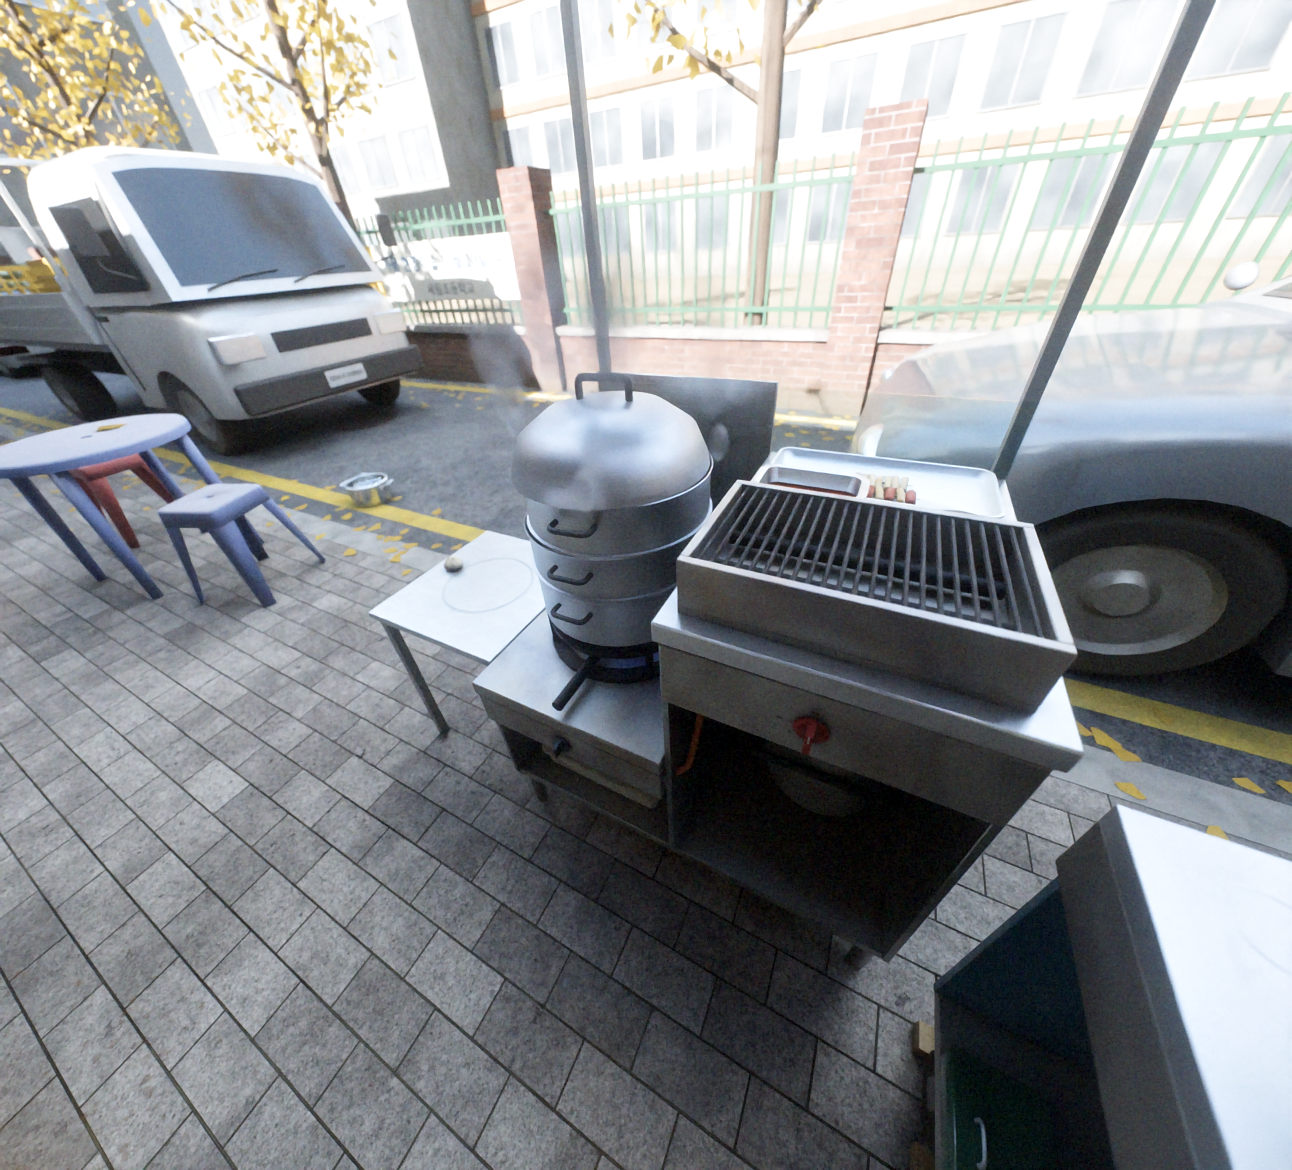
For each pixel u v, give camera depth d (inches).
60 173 113.06
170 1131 31.81
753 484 27.21
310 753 55.98
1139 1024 13.19
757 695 22.00
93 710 63.56
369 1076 33.43
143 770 55.34
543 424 28.78
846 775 35.13
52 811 51.68
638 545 28.86
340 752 55.85
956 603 17.92
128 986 38.48
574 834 46.48
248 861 46.11
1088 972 15.65
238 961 39.45
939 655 17.68
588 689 35.85
